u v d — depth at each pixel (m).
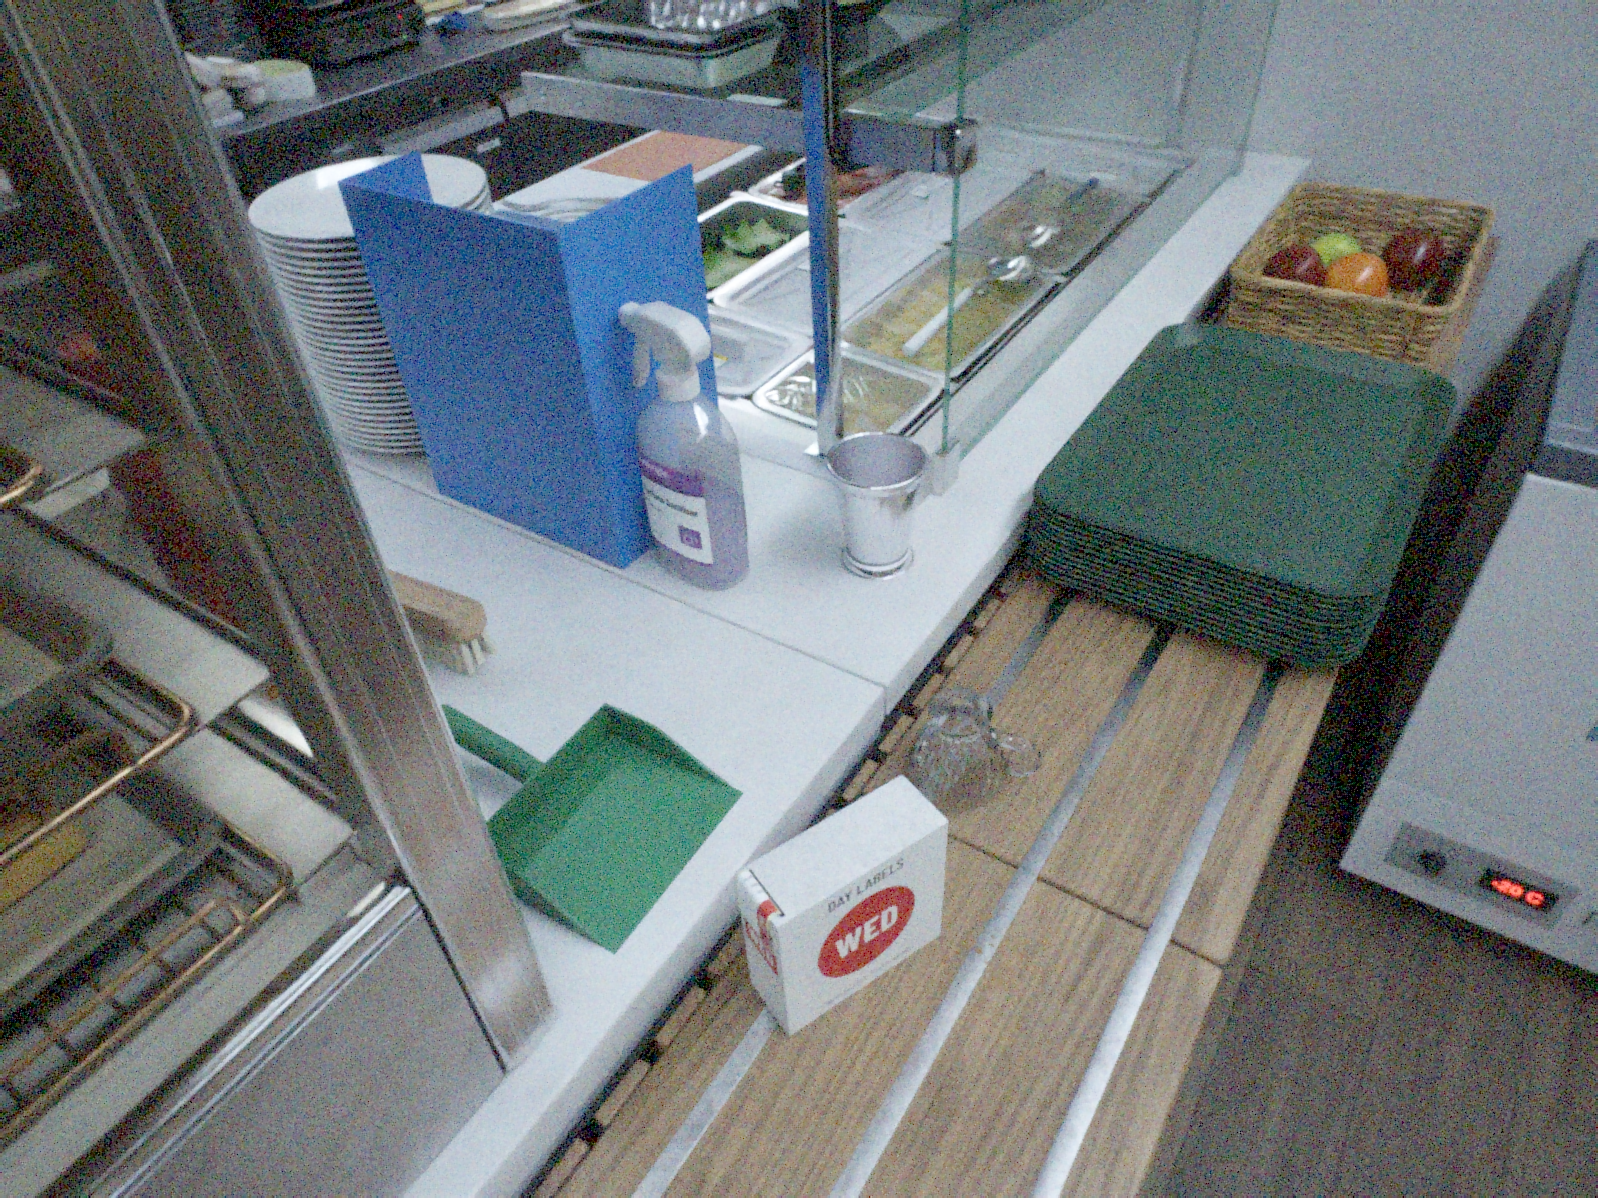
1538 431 1.195
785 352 1.240
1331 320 1.251
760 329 1.284
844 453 0.927
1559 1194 1.335
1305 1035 1.509
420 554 1.008
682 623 0.911
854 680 0.846
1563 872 1.413
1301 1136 1.405
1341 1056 1.483
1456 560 1.634
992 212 1.556
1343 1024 1.518
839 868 0.607
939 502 1.029
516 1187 0.598
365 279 0.997
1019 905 0.725
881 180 1.747
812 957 0.621
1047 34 1.833
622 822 0.745
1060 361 1.234
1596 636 1.213
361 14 2.537
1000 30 1.874
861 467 0.944
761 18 0.974
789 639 0.888
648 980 0.656
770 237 1.546
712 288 1.456
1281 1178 1.367
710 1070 0.648
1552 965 1.570
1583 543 1.164
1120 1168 0.593
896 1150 0.607
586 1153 0.620
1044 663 0.906
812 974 0.632
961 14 1.896
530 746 0.810
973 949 0.701
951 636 0.951
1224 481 0.959
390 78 2.436
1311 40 1.622
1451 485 1.883
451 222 0.825
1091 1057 0.642
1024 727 0.851
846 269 1.421
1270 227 1.342
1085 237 1.551
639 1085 0.647
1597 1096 1.424
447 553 1.007
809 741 0.799
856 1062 0.647
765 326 1.287
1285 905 1.671
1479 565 1.269
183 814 0.476
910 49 1.078
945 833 0.634
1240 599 0.859
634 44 0.983
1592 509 1.139
